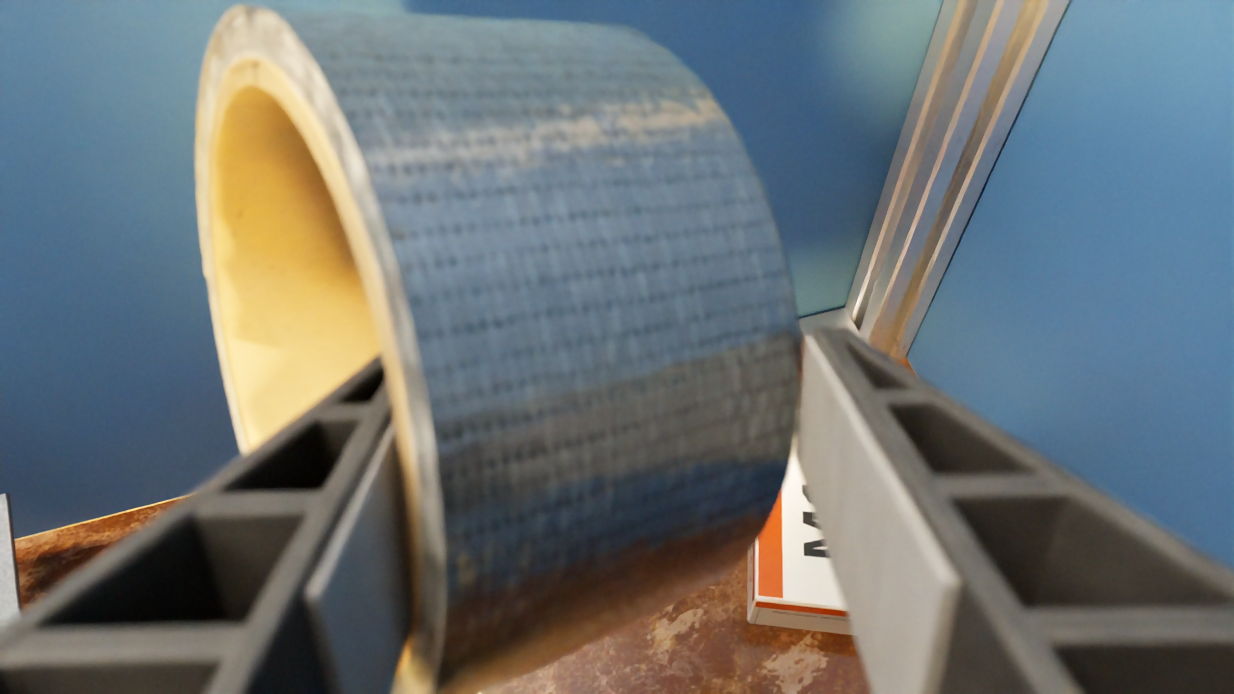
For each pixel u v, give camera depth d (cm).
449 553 7.4
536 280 7.8
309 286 14.6
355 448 7.5
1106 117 28.2
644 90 9.7
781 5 29.0
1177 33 24.8
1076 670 5.2
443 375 7.1
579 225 8.2
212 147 12.1
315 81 8.0
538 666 9.9
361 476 7.2
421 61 8.4
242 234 13.5
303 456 7.9
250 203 13.2
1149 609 5.3
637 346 8.4
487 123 8.2
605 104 9.2
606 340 8.1
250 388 14.2
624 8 27.5
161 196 28.6
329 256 14.6
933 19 31.3
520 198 7.9
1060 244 31.9
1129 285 29.0
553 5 26.7
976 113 31.7
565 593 8.7
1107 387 31.3
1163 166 26.4
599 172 8.6
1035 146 32.0
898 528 6.6
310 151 12.9
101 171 27.2
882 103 34.2
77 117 25.5
